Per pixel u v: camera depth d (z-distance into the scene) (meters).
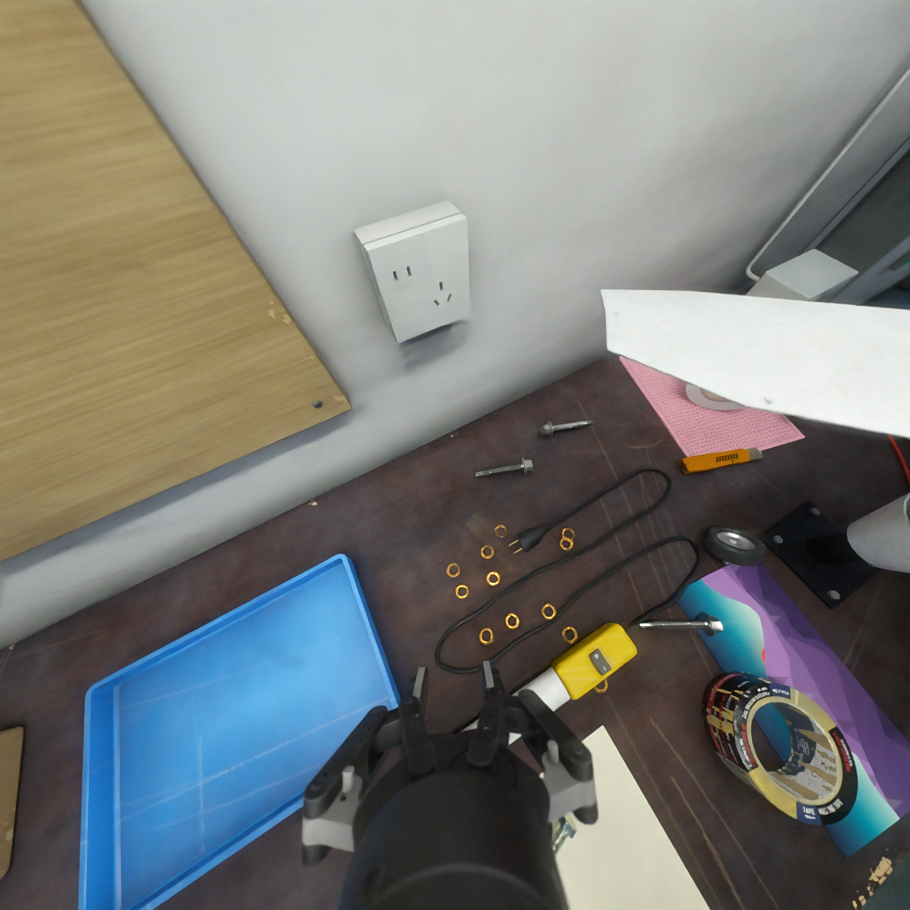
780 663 0.351
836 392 0.125
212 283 0.195
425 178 0.222
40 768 0.330
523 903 0.072
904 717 0.329
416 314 0.274
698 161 0.335
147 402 0.233
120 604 0.402
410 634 0.377
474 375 0.447
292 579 0.382
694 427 0.496
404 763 0.137
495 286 0.334
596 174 0.286
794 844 0.289
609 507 0.443
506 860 0.079
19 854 0.301
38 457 0.226
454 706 0.344
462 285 0.274
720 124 0.310
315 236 0.217
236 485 0.383
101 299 0.176
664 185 0.338
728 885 0.279
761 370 0.131
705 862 0.286
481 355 0.418
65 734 0.342
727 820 0.298
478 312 0.352
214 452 0.303
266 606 0.393
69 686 0.363
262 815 0.305
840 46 0.307
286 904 0.282
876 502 0.435
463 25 0.172
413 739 0.144
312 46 0.153
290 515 0.451
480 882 0.073
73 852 0.301
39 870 0.296
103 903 0.275
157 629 0.388
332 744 0.329
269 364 0.258
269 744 0.330
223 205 0.182
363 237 0.220
